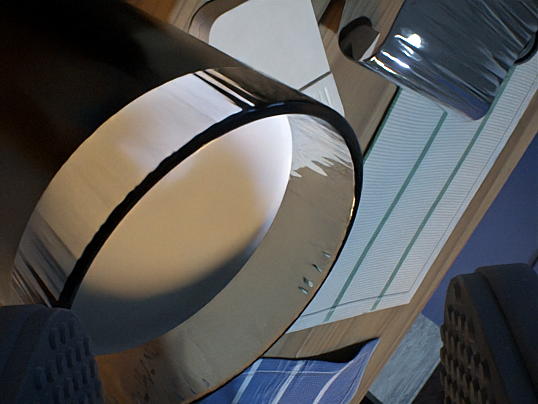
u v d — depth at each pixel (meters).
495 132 0.483
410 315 0.572
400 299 0.530
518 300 0.099
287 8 0.280
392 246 0.474
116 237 0.172
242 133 0.181
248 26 0.273
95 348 0.189
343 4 0.320
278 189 0.204
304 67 0.291
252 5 0.272
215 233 0.196
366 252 0.454
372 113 0.381
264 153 0.191
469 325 0.101
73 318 0.117
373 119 0.385
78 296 0.174
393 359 3.269
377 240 0.455
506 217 1.196
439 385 3.999
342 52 0.307
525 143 0.539
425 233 0.496
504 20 0.354
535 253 1.165
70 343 0.116
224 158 0.182
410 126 0.406
